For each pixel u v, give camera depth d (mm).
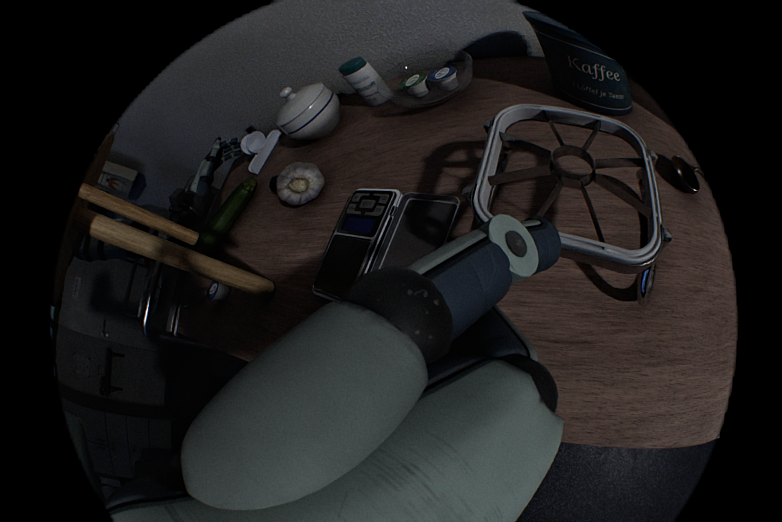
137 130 346
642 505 566
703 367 102
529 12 89
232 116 424
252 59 270
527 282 188
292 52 273
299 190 295
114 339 1806
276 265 337
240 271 282
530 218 64
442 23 206
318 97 291
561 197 183
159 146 464
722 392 78
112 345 1963
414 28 225
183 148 506
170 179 657
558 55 126
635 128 143
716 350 93
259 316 334
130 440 1804
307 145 379
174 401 2508
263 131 489
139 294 2084
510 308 191
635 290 145
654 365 130
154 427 2119
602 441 140
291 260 322
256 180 442
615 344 148
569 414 156
